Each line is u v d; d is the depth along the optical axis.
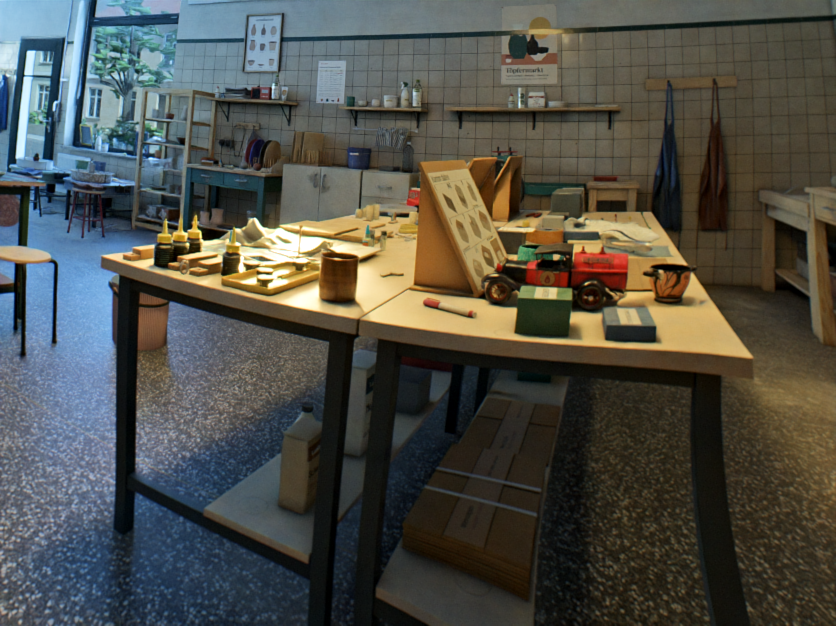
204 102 6.633
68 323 2.837
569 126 4.771
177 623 0.985
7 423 1.651
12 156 8.058
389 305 1.160
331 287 1.178
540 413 1.660
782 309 3.131
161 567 1.117
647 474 1.533
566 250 1.123
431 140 5.333
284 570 1.142
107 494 1.365
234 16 6.700
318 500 1.013
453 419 1.914
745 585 1.175
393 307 1.144
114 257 1.395
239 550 1.199
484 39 5.313
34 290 3.318
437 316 1.077
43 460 1.478
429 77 5.482
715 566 0.708
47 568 1.079
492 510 1.067
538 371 0.907
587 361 0.845
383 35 5.796
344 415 1.064
